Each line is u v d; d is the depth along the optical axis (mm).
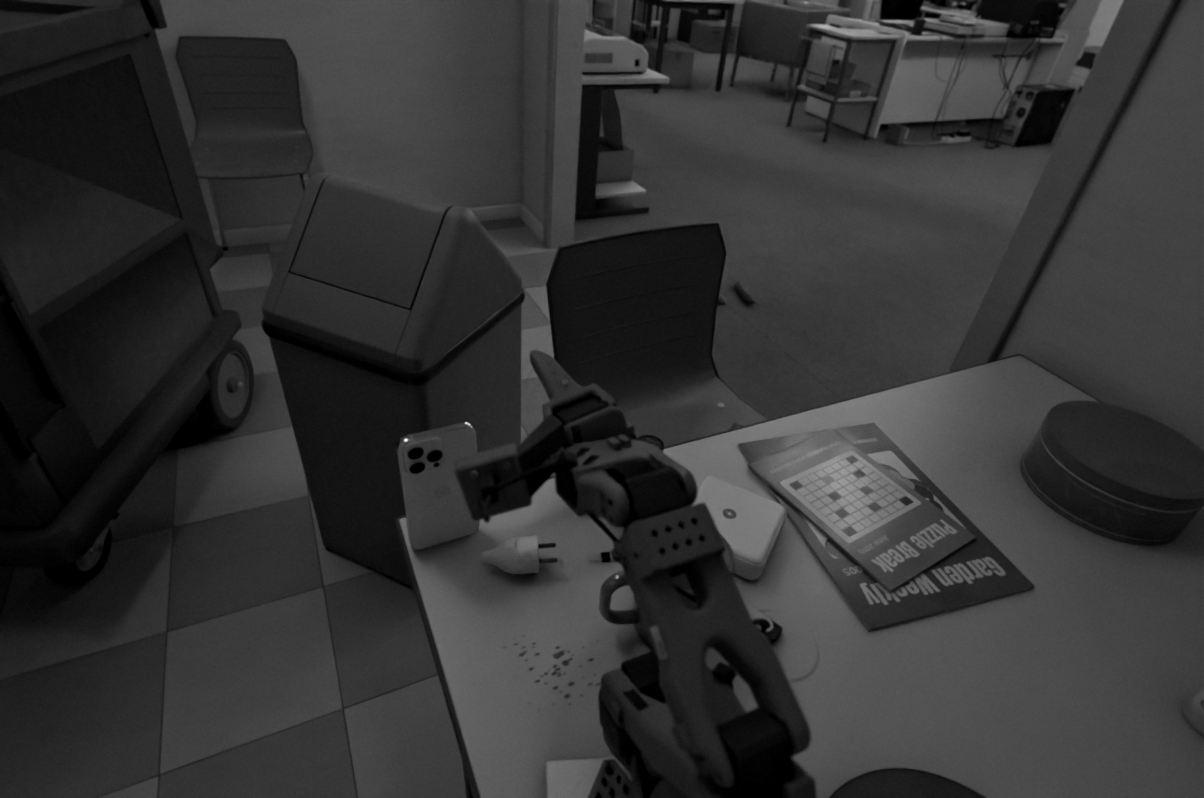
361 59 2635
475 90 2885
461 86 2852
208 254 1704
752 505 707
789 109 5720
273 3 2416
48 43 1114
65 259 1213
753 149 4622
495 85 2909
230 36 2417
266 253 2783
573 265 1162
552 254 2987
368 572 1525
